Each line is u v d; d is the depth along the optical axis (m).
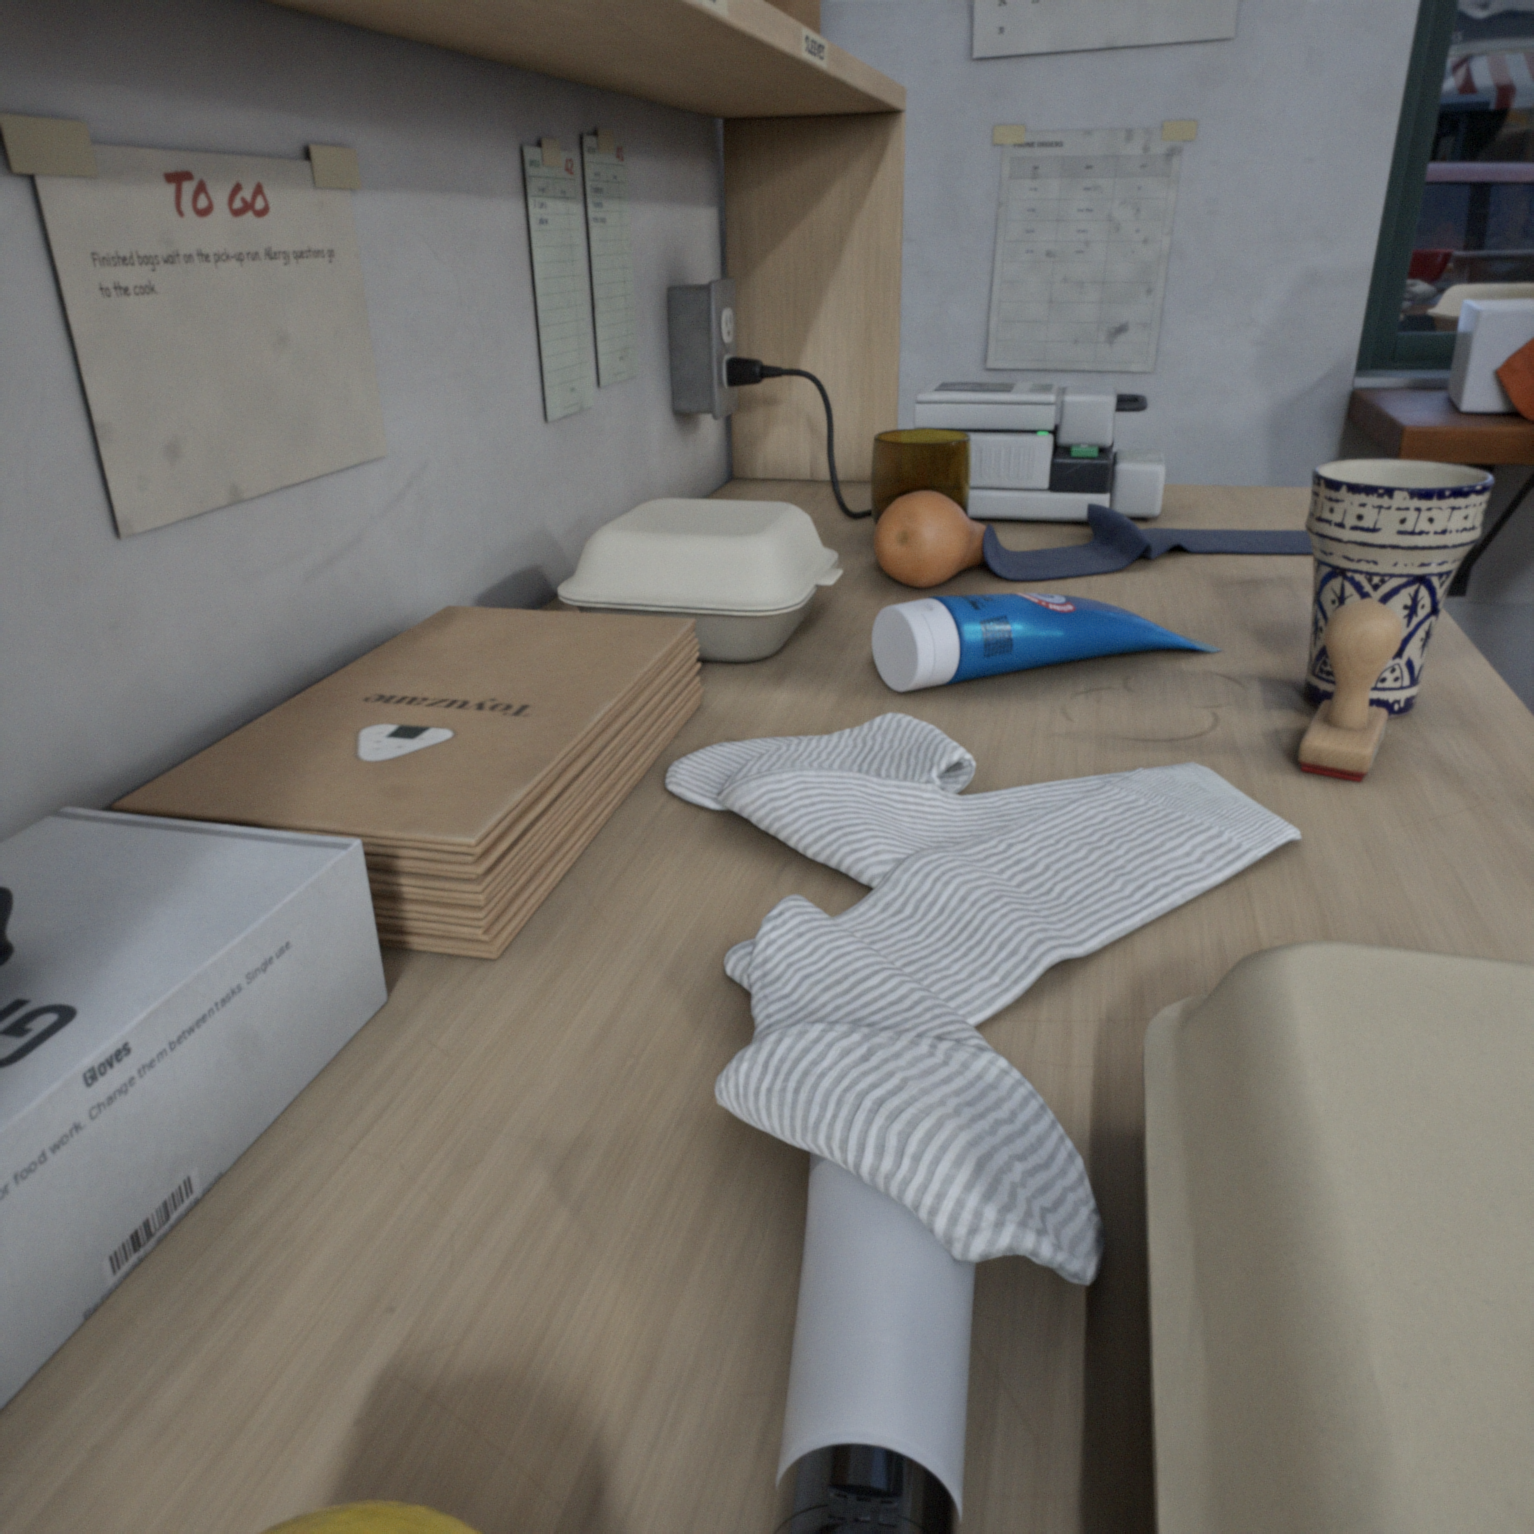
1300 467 1.492
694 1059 0.385
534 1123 0.359
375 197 0.639
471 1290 0.303
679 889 0.484
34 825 0.407
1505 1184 0.220
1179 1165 0.271
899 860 0.472
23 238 0.437
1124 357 1.492
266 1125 0.358
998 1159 0.298
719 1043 0.392
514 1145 0.350
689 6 0.565
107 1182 0.298
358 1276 0.308
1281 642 0.749
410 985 0.426
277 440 0.575
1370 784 0.560
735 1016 0.405
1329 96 1.341
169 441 0.509
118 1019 0.304
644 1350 0.285
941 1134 0.291
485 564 0.788
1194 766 0.568
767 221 1.173
